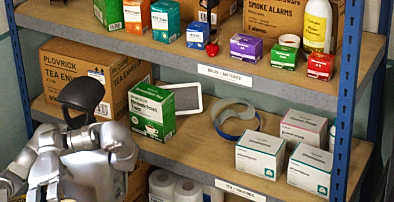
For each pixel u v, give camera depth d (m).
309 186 1.745
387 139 1.938
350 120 1.500
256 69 1.639
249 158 1.816
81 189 1.754
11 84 2.200
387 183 1.693
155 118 1.971
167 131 1.994
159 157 1.941
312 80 1.574
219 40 1.806
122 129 1.531
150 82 2.300
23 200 1.807
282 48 1.628
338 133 1.532
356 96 1.522
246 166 1.835
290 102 2.090
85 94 1.645
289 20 1.731
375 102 1.890
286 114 1.948
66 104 1.643
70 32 1.946
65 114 1.707
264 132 2.025
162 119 1.953
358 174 1.812
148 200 2.312
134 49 1.817
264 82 1.601
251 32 1.830
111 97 2.066
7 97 2.194
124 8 1.849
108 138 1.510
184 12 1.926
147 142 2.005
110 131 1.519
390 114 1.899
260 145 1.808
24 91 2.202
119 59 2.073
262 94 2.143
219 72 1.671
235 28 1.875
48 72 2.178
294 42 1.715
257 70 1.634
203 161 1.902
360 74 1.591
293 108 2.093
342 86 1.474
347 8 1.389
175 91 2.116
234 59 1.696
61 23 1.968
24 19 2.048
